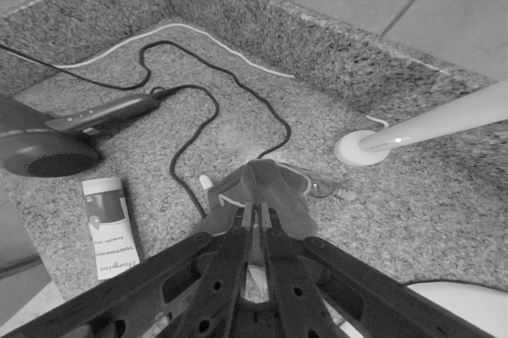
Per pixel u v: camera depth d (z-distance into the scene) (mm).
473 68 121
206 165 201
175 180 191
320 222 169
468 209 162
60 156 163
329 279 59
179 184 195
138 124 230
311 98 222
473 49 114
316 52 180
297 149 198
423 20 118
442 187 171
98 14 252
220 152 205
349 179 181
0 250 619
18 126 159
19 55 196
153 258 53
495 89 74
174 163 201
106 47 292
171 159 207
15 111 177
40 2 211
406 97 156
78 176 210
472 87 119
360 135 177
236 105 228
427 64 127
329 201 175
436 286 139
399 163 183
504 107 73
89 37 267
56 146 159
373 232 162
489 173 162
